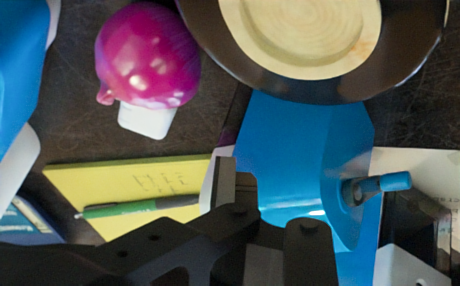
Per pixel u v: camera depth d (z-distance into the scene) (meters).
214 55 0.272
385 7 0.235
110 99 0.332
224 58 0.272
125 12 0.309
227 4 0.235
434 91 0.365
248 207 0.155
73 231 0.561
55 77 0.395
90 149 0.455
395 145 0.408
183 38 0.313
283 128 0.327
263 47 0.254
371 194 0.347
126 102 0.325
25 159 0.437
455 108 0.374
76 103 0.414
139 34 0.302
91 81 0.395
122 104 0.364
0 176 0.410
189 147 0.438
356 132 0.356
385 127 0.396
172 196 0.476
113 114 0.419
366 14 0.231
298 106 0.335
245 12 0.244
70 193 0.495
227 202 0.158
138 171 0.457
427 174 0.428
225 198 0.160
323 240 0.144
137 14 0.305
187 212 0.495
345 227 0.319
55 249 0.127
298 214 0.299
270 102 0.347
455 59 0.343
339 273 0.422
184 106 0.403
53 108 0.421
